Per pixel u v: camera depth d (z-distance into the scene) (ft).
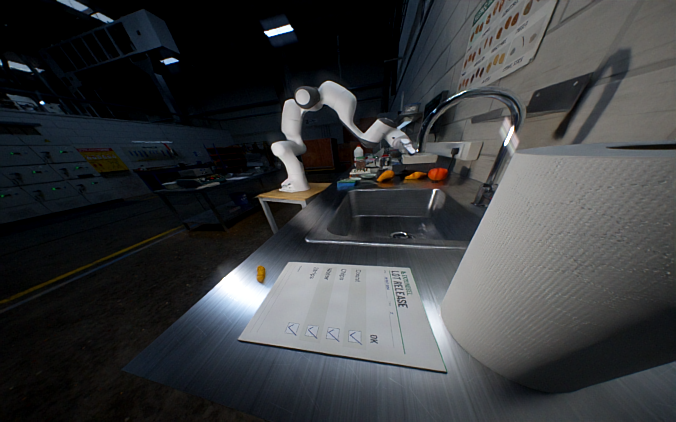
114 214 11.458
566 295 0.295
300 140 3.275
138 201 14.741
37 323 3.682
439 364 0.512
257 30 26.110
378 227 2.373
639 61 1.021
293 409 0.455
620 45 1.103
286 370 0.537
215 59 32.815
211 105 43.094
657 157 0.186
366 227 2.402
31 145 11.347
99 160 14.987
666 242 0.204
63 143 12.467
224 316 0.737
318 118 39.938
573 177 0.244
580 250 0.260
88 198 13.614
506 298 0.381
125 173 16.617
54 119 12.891
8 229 10.172
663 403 0.414
